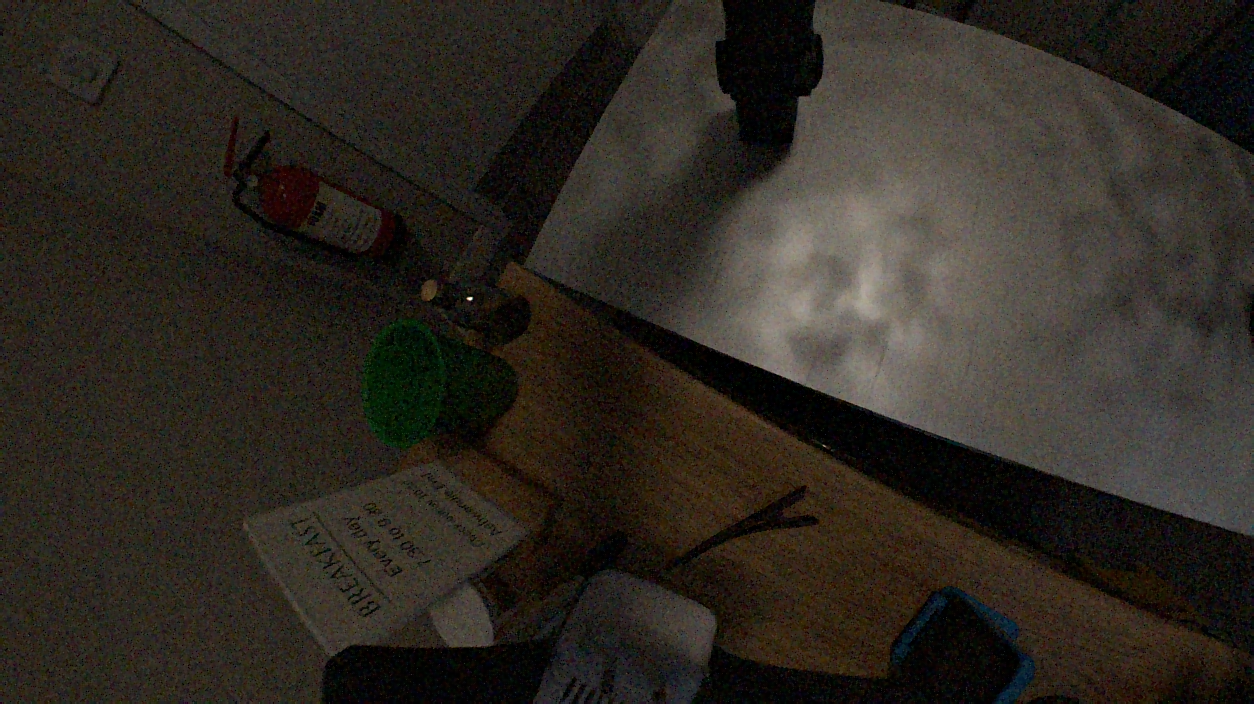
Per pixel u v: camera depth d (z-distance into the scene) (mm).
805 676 73
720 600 228
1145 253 258
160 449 187
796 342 309
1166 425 215
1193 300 234
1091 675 148
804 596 219
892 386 284
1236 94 436
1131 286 255
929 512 219
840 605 212
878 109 353
